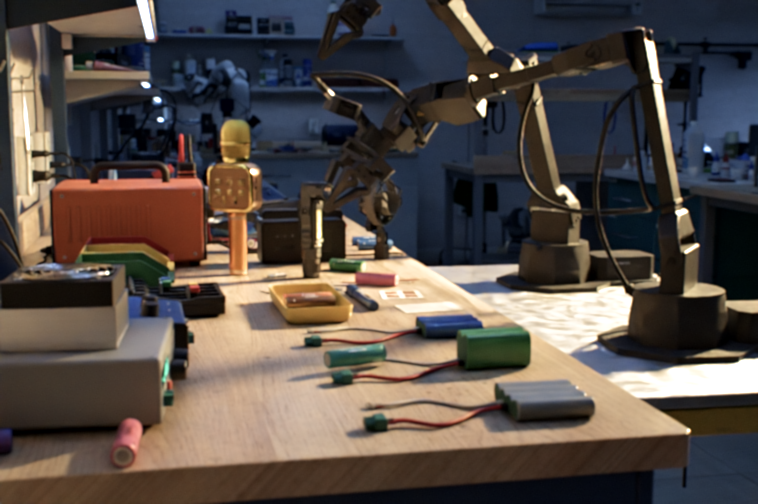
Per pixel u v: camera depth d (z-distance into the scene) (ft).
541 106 6.049
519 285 6.176
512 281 6.317
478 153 15.736
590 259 6.454
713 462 11.135
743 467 10.981
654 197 14.164
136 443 2.559
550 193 6.217
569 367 3.469
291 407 3.004
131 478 2.483
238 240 5.314
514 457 2.681
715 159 13.856
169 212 5.564
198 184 5.705
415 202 23.443
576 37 25.726
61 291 2.821
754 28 26.668
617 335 4.831
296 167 22.783
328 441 2.700
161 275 4.607
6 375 2.706
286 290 4.664
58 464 2.526
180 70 23.887
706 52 25.851
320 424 2.844
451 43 25.101
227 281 5.162
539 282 6.236
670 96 16.356
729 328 4.759
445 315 4.035
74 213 5.464
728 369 4.326
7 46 5.015
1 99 5.036
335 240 5.808
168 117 23.976
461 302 4.616
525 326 5.164
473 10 25.101
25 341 2.827
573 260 6.194
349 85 24.057
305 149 24.270
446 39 25.062
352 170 5.068
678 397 3.930
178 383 3.263
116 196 5.496
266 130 24.476
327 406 3.015
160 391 2.770
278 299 4.310
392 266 5.651
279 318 4.263
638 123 26.373
